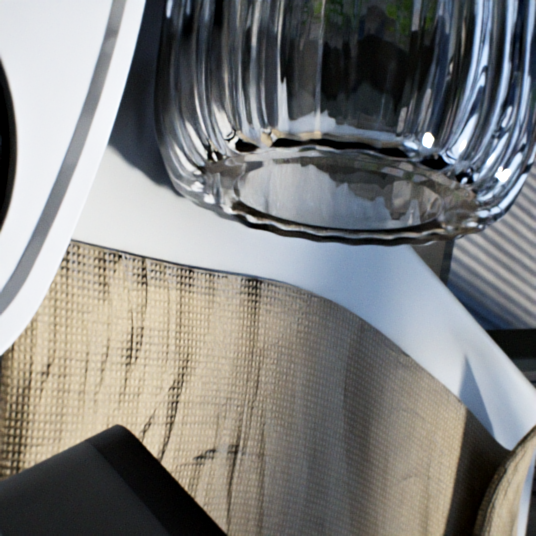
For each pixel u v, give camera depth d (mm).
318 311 275
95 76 174
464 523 324
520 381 367
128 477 53
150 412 227
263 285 259
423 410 313
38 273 161
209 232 247
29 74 164
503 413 356
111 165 224
